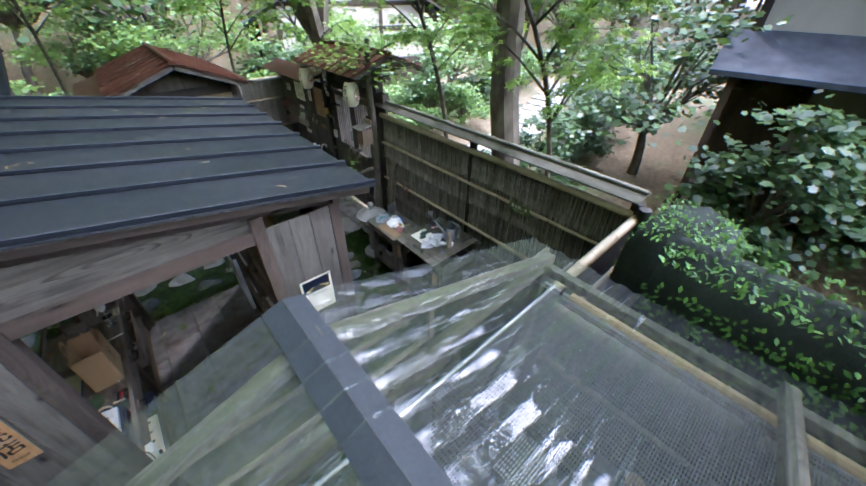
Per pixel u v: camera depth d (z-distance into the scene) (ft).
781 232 13.455
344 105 17.196
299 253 6.671
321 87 17.723
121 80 12.573
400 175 15.729
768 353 3.987
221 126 8.591
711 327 4.338
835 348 3.664
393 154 15.434
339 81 16.546
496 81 10.899
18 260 4.006
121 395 7.510
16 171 4.984
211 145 7.276
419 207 15.514
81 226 3.976
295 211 8.017
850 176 11.116
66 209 4.382
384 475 1.790
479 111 30.889
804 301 3.992
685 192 15.428
